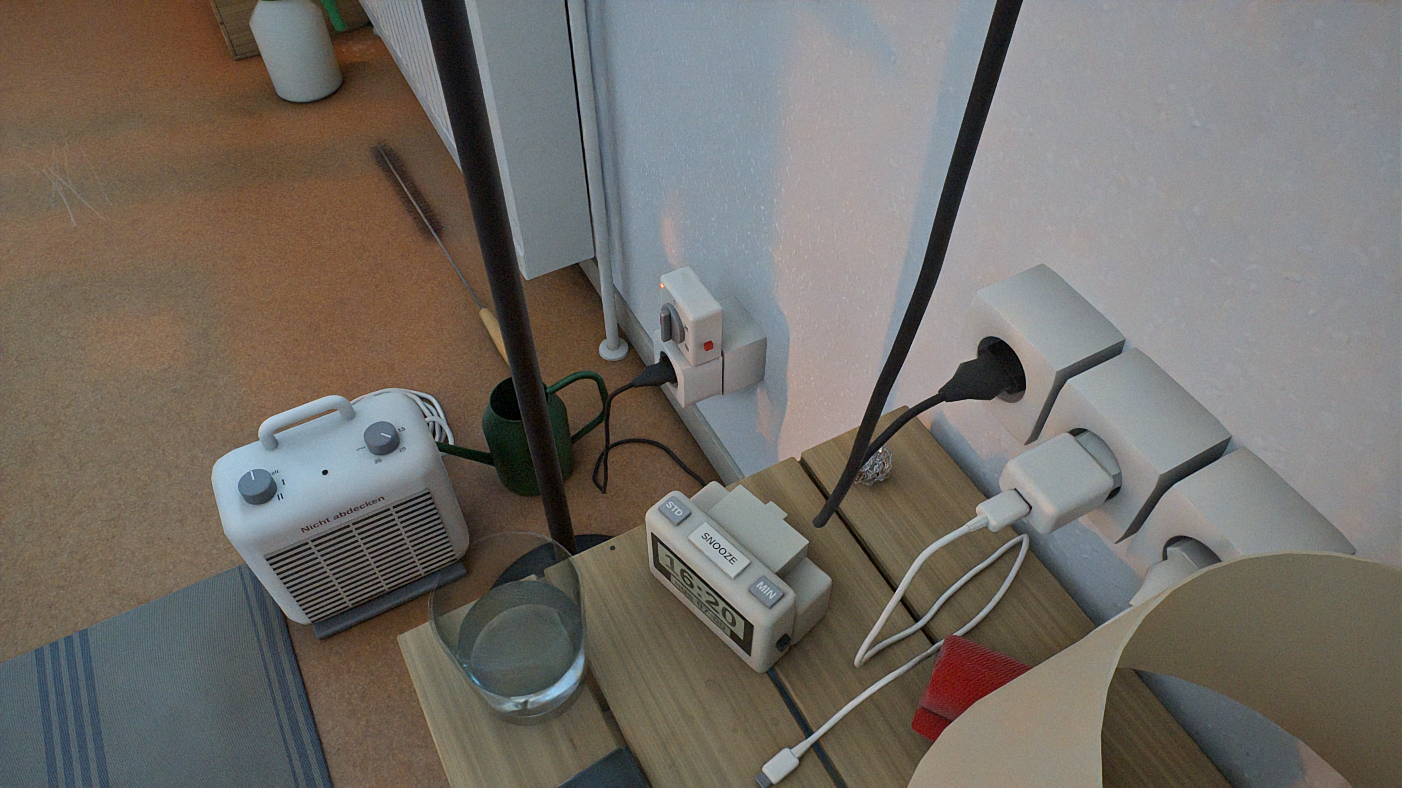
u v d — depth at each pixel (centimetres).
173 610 109.4
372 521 97.7
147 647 106.5
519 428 110.9
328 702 103.2
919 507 63.0
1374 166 34.5
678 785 51.6
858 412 80.8
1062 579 62.8
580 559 60.5
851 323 75.9
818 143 69.9
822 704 54.5
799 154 73.1
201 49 186.5
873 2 57.7
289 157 164.4
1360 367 38.0
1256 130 38.2
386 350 135.9
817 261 77.2
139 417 128.1
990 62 20.2
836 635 57.2
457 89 51.8
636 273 124.2
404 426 97.5
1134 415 45.9
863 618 58.0
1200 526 42.7
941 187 58.6
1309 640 32.3
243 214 154.8
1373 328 36.9
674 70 88.4
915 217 62.3
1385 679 31.3
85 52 186.0
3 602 110.5
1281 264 39.5
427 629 57.4
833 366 81.8
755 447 107.9
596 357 135.2
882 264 68.3
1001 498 46.4
